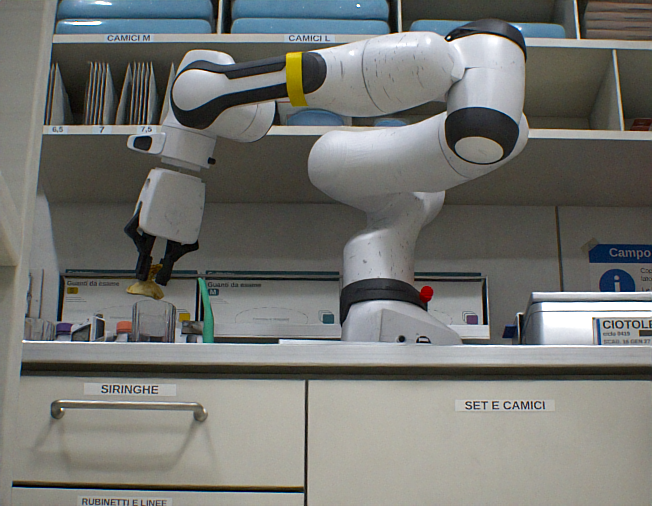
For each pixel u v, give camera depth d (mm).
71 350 1970
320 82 1998
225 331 2497
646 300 2146
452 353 1978
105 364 1970
